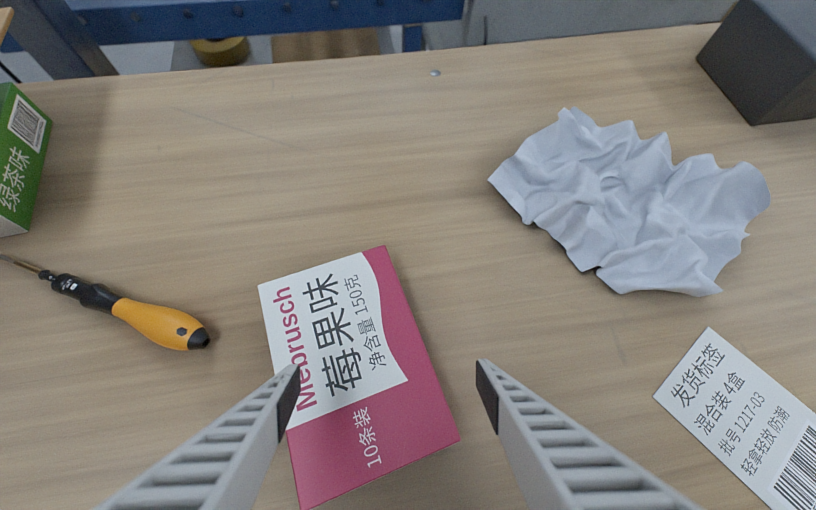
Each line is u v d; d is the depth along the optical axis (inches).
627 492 3.57
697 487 9.26
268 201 13.04
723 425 9.91
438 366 10.48
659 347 10.88
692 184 13.25
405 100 15.62
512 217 12.93
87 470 9.19
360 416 8.20
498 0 28.36
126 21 26.16
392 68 16.57
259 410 5.23
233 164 13.78
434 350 10.69
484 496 9.07
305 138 14.48
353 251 12.16
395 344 8.95
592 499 3.49
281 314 9.26
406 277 11.76
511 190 12.76
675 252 11.79
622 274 11.77
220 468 3.95
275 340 8.95
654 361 10.69
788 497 9.17
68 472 9.16
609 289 11.71
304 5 27.06
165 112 14.95
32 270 11.31
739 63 15.28
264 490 9.05
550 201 12.41
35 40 20.51
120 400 9.94
